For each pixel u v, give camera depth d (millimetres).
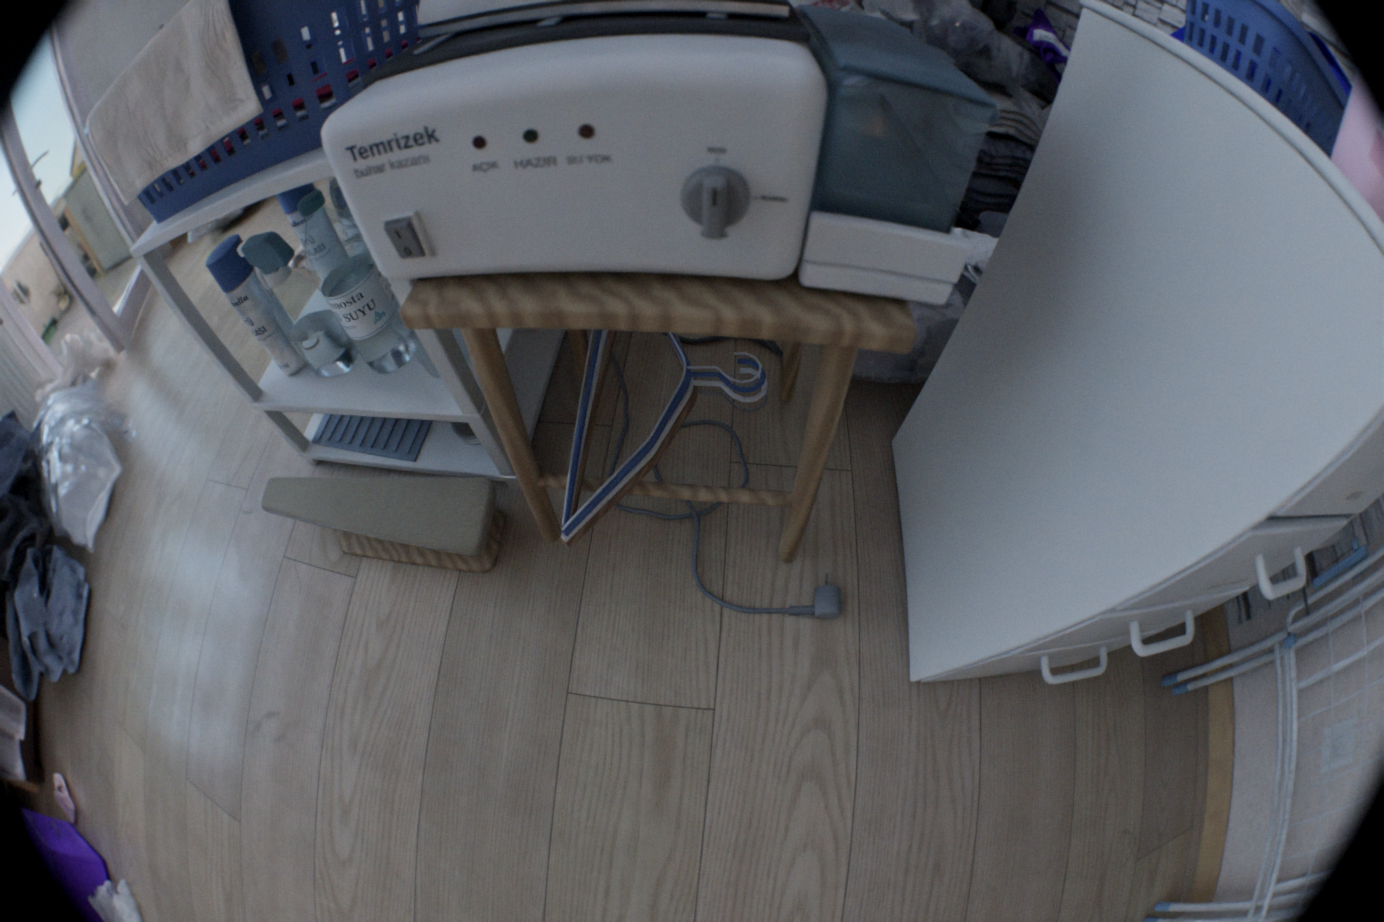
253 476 739
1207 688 491
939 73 195
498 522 694
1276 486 112
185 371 912
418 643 606
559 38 208
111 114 125
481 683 584
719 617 640
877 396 828
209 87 169
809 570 672
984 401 462
